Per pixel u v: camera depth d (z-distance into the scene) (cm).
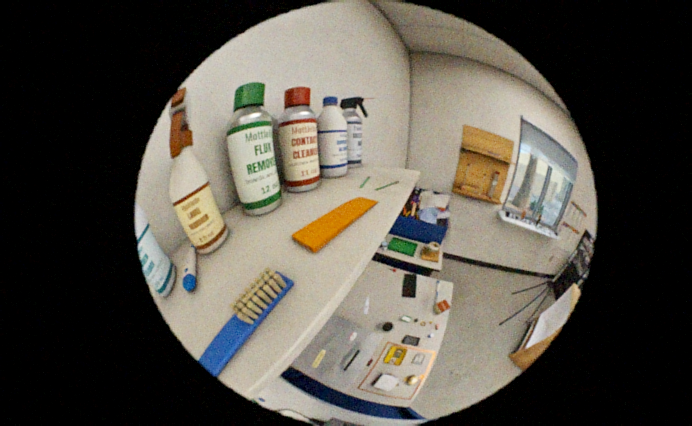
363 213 17.6
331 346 34.6
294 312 7.0
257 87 8.8
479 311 98.2
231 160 12.0
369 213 17.9
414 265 78.2
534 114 40.1
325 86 26.7
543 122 36.3
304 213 17.6
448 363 56.1
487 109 73.0
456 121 96.2
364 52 29.3
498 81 44.9
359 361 29.7
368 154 62.1
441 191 138.9
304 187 23.3
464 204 133.0
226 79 6.3
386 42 34.7
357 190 24.2
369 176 30.5
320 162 28.4
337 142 26.5
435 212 91.1
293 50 11.9
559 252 66.6
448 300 60.7
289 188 23.3
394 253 84.2
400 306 61.1
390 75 54.9
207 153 11.5
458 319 97.3
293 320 6.5
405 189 25.3
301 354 29.2
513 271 129.0
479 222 132.7
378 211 18.3
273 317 6.3
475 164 107.6
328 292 8.7
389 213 17.9
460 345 70.3
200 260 8.2
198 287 5.6
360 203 19.2
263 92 10.2
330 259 11.4
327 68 23.2
